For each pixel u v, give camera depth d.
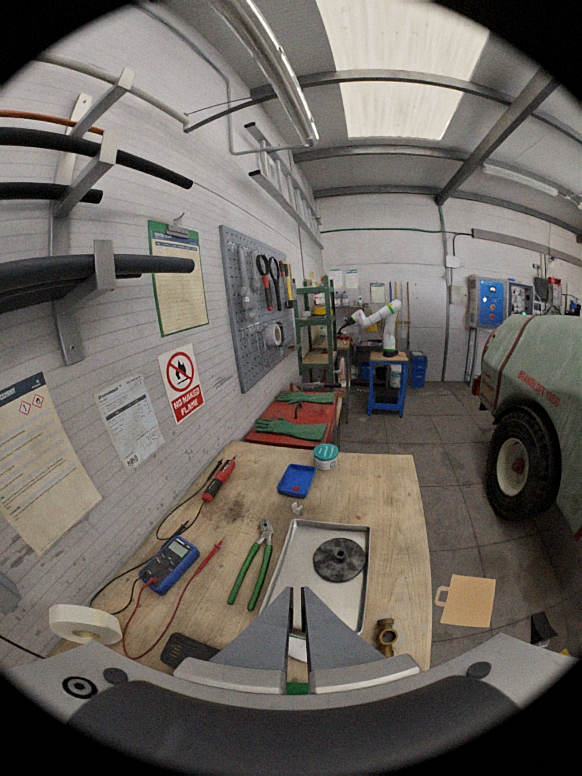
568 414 0.502
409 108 0.767
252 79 0.605
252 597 0.314
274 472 0.703
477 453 1.625
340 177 2.283
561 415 0.555
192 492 0.629
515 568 0.557
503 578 0.552
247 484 0.658
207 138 0.554
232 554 0.427
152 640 0.194
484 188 1.630
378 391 2.679
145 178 0.387
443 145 1.114
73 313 0.297
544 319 0.810
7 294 0.116
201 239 0.667
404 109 0.806
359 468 0.669
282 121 1.151
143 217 0.426
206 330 0.747
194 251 0.637
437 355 3.193
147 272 0.301
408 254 2.798
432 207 2.352
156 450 0.537
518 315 1.158
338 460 0.722
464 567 0.760
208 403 0.769
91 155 0.135
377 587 0.309
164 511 0.538
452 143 1.023
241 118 0.729
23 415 0.217
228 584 0.351
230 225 0.827
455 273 2.634
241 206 0.893
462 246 2.423
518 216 1.737
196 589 0.332
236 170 0.800
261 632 0.055
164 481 0.553
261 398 1.202
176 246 0.557
